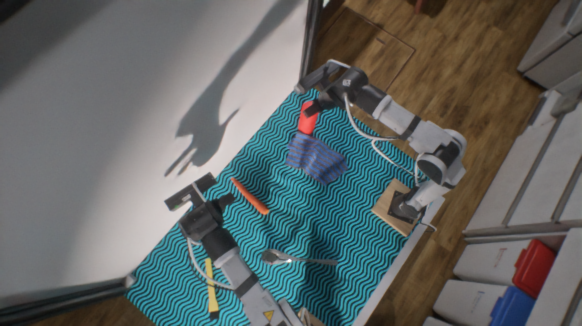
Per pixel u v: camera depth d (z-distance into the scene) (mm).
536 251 1316
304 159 1039
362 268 974
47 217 470
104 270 766
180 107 581
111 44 369
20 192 398
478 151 2015
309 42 875
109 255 735
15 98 316
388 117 643
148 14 386
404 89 2109
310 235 993
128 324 1670
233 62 637
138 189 648
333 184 1039
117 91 425
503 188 1734
